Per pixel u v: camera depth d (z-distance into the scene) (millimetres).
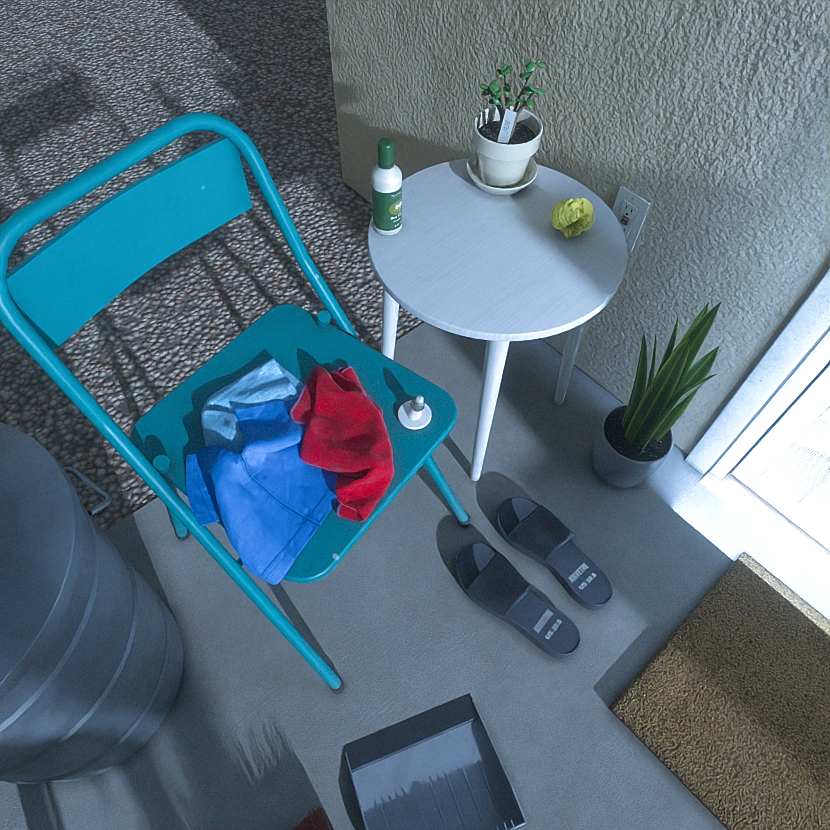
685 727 1112
